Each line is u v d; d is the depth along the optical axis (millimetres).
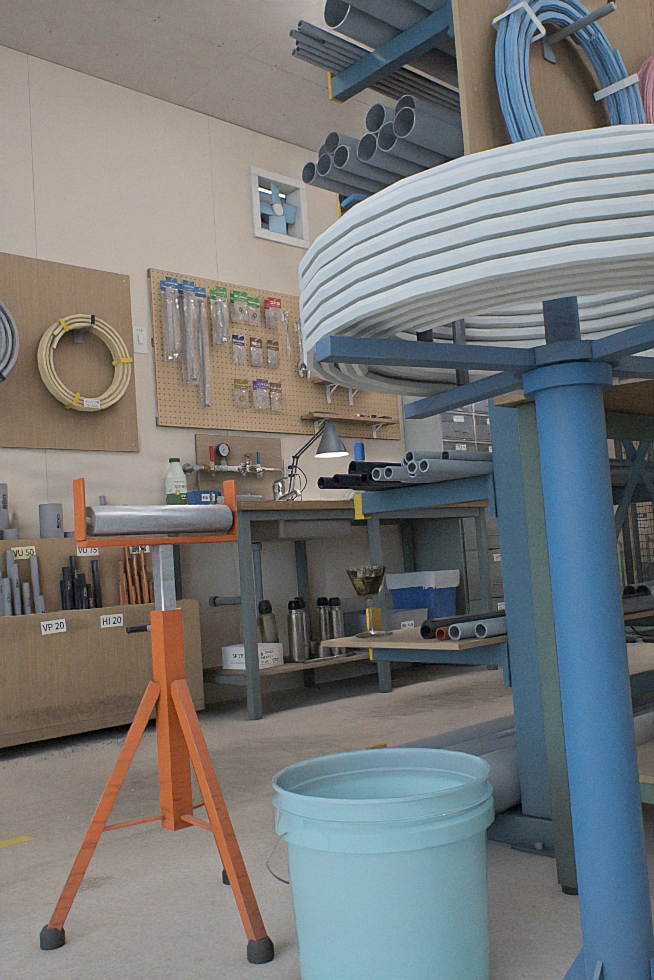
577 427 1006
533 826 1781
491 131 1711
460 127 1971
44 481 3670
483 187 790
